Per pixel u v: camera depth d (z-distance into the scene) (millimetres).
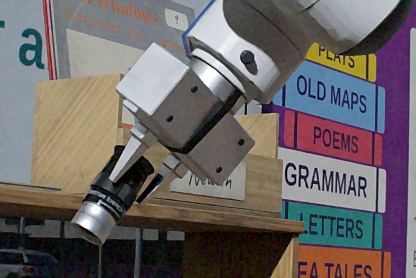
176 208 1296
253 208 1470
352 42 805
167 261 4327
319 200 3120
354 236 3278
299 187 3036
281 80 886
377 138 3422
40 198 1116
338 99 3232
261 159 1491
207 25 877
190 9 1646
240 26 864
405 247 3554
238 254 1561
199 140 882
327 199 3157
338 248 3198
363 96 3359
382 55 3475
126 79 854
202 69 878
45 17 1385
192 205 1362
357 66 3336
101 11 1468
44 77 2253
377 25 793
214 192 1399
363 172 3339
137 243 7033
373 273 3368
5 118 2160
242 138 923
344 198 3238
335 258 3182
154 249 4375
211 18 880
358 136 3322
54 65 1370
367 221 3348
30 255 3244
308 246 3062
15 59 2188
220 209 1410
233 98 879
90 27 1440
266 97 883
